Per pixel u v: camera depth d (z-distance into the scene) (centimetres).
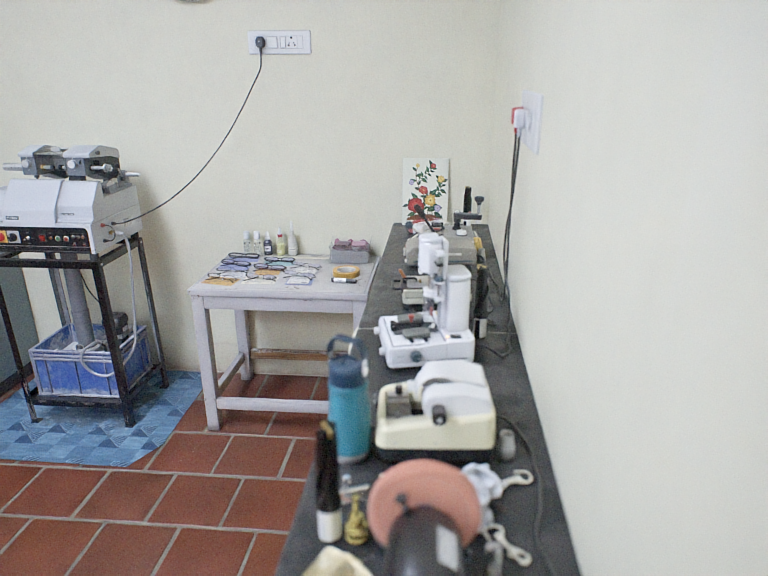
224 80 250.4
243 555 187.7
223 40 244.8
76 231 224.6
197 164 264.3
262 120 255.0
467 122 247.8
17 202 224.5
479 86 242.4
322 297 225.1
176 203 271.7
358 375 97.9
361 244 259.7
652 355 56.6
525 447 108.1
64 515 204.8
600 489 73.1
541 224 121.5
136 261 283.8
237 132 257.7
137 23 245.4
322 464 82.6
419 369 136.2
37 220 223.6
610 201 72.1
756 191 38.6
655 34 58.1
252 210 269.7
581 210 87.0
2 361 278.6
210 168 264.5
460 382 103.3
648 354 57.7
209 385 244.4
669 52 54.4
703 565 44.7
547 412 109.3
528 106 138.7
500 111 217.3
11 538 195.1
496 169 227.2
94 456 235.5
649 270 58.0
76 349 257.0
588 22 85.8
